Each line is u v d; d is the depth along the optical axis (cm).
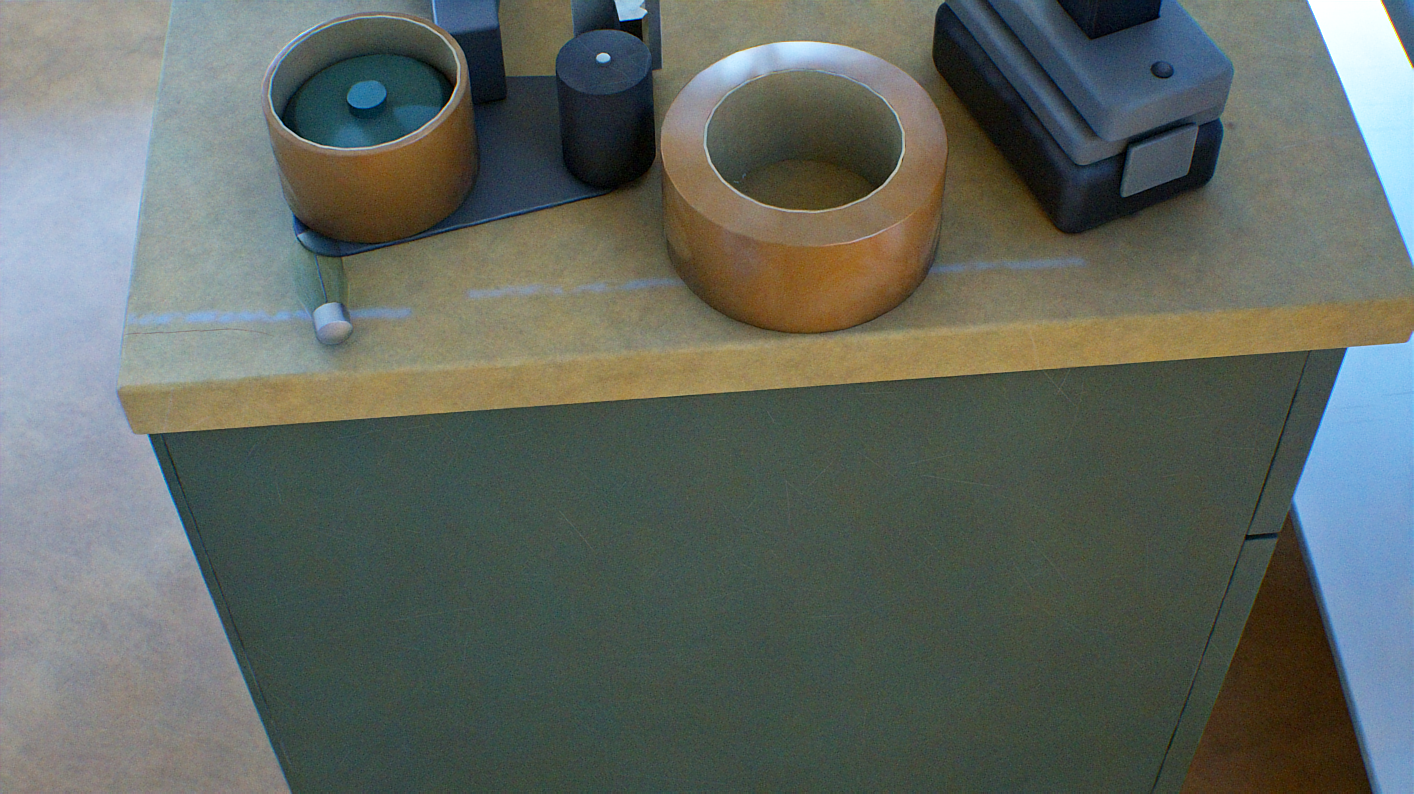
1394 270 79.1
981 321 77.6
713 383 78.7
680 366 77.7
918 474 86.8
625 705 100.6
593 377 77.8
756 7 88.7
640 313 78.0
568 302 78.4
